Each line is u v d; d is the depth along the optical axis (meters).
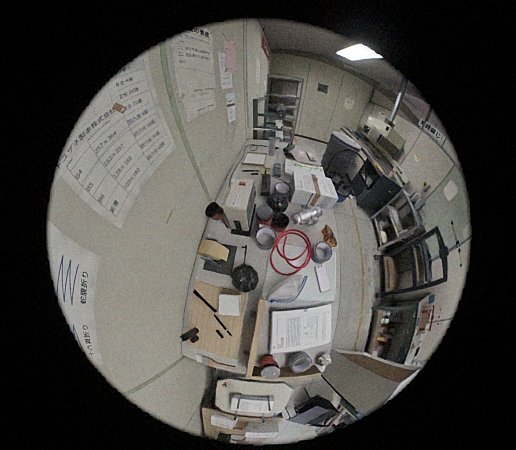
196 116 0.293
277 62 0.879
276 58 0.756
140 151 0.156
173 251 0.378
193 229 0.507
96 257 0.084
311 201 0.645
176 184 0.340
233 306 0.404
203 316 0.416
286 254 0.559
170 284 0.356
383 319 0.777
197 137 0.361
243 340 0.387
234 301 0.412
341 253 1.423
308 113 2.177
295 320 0.401
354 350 0.781
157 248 0.294
